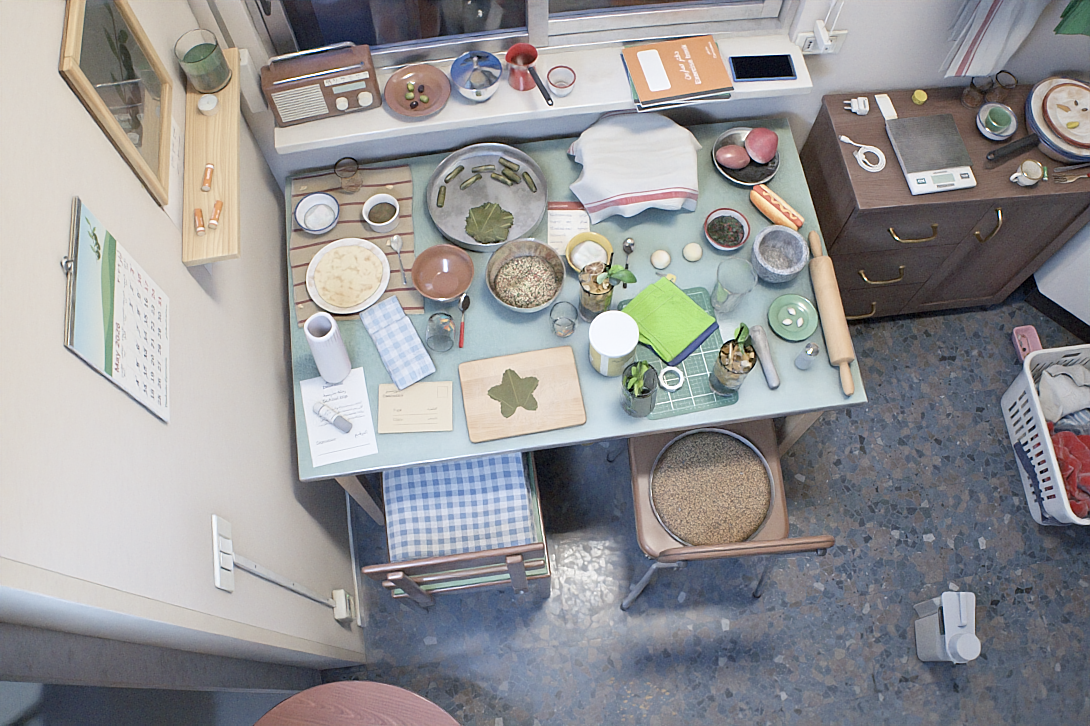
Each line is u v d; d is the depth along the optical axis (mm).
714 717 2445
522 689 2463
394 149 2100
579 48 1881
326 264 1973
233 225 1403
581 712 2447
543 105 1846
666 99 1833
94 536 972
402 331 1938
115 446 1062
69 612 957
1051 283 2592
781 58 1880
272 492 1772
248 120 1897
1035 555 2576
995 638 2506
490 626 2511
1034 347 2749
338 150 2066
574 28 1863
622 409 1900
